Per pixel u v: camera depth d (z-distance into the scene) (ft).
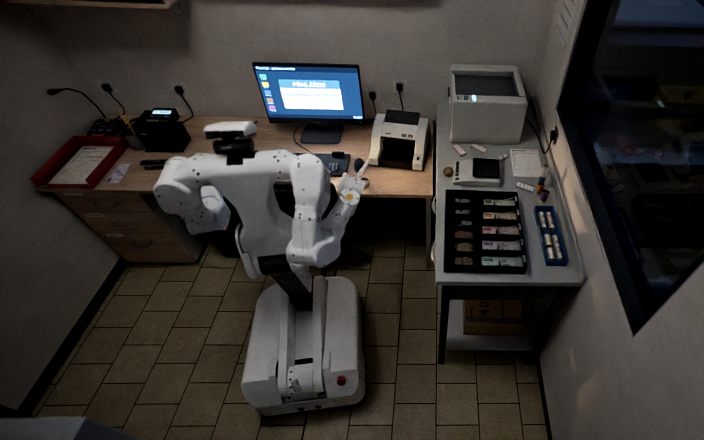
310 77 6.660
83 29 6.614
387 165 6.993
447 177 6.211
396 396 6.810
